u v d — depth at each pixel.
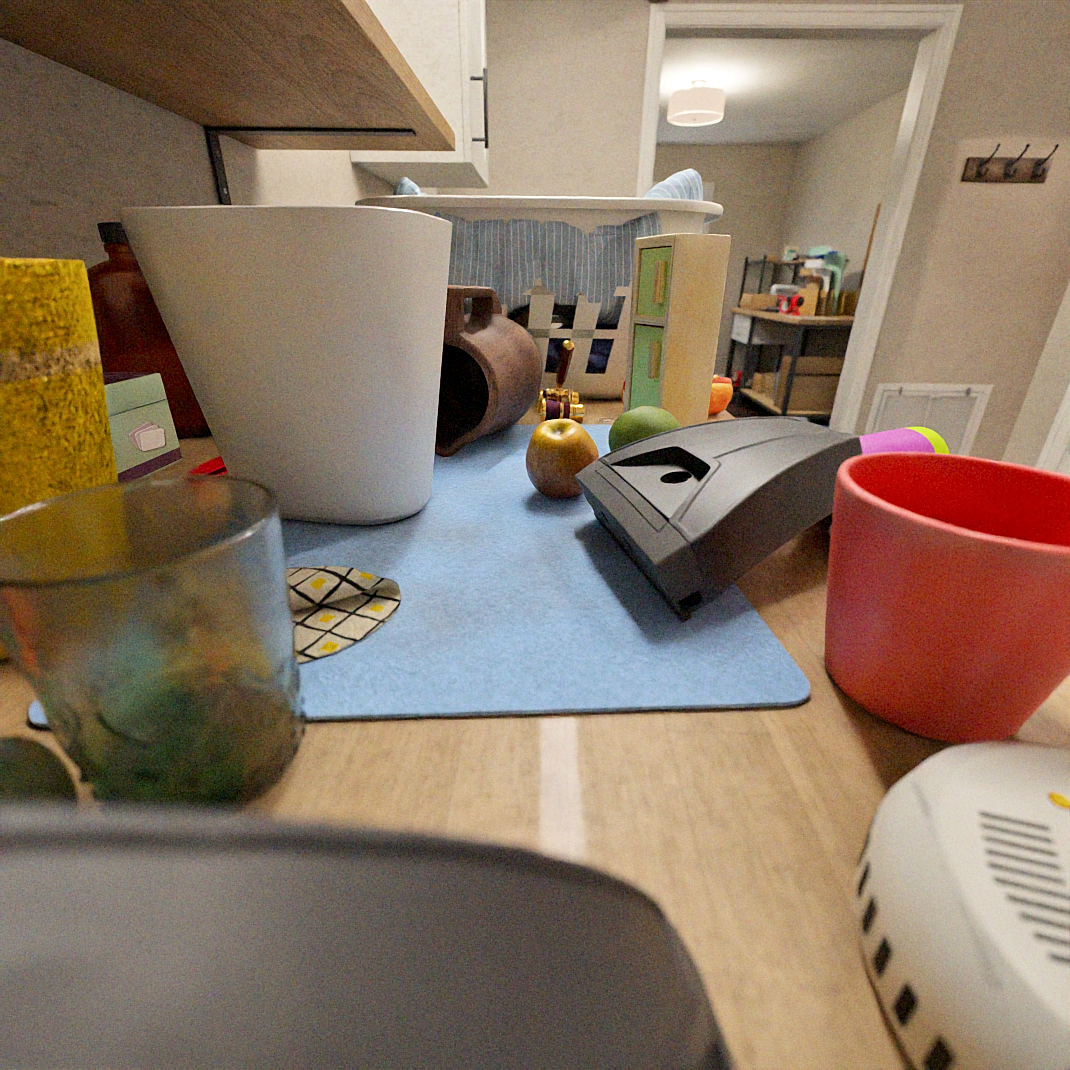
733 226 6.108
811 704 0.244
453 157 1.442
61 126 0.600
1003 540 0.176
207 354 0.348
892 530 0.199
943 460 0.261
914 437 0.450
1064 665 0.196
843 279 4.811
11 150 0.545
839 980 0.148
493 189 2.506
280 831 0.059
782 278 6.082
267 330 0.333
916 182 2.442
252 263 0.314
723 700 0.242
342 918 0.057
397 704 0.237
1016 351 2.742
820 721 0.235
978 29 2.231
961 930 0.125
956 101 2.330
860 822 0.191
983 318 2.682
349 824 0.065
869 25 2.227
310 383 0.345
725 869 0.176
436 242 0.351
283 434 0.368
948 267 2.593
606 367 0.811
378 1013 0.053
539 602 0.313
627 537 0.315
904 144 2.434
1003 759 0.166
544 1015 0.067
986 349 2.742
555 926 0.080
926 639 0.204
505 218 0.708
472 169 1.550
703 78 3.853
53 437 0.248
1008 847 0.140
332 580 0.298
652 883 0.171
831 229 5.036
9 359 0.224
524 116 2.389
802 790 0.203
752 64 3.591
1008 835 0.143
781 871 0.175
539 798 0.199
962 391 2.825
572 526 0.409
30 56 0.563
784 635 0.292
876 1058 0.133
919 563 0.194
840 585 0.234
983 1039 0.114
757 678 0.255
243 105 0.732
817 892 0.169
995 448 2.950
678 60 3.541
